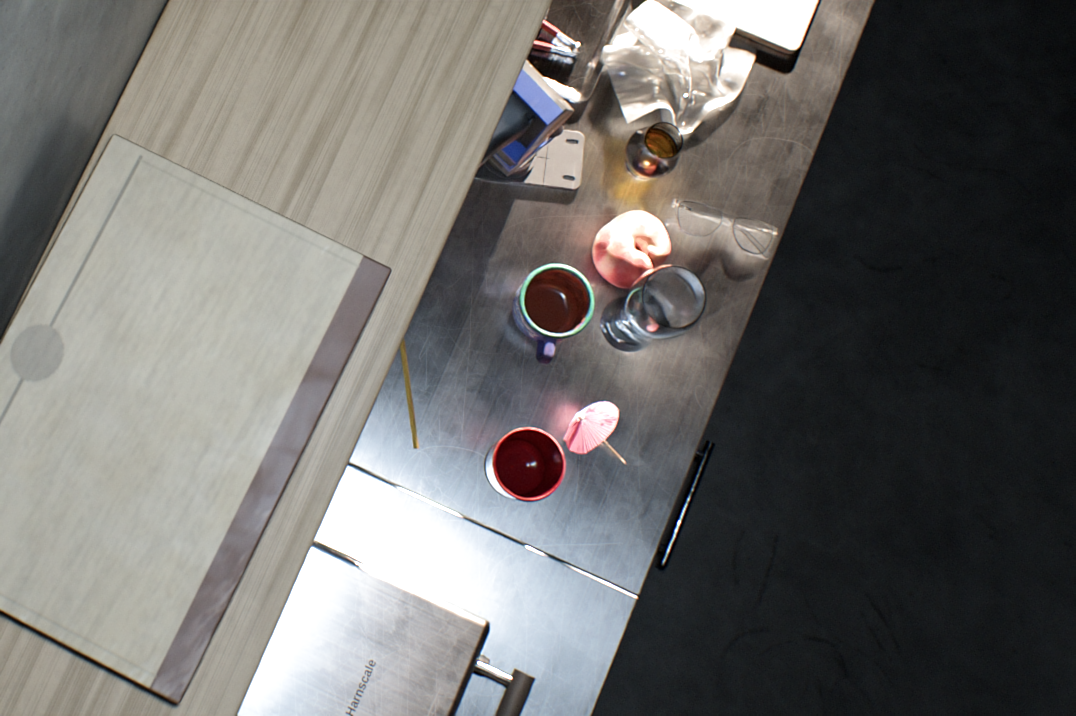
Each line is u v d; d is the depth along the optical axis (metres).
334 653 1.656
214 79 1.085
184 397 0.909
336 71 1.086
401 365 1.910
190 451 0.902
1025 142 2.886
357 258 0.926
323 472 1.027
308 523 1.020
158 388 0.910
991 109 2.901
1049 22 2.936
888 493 2.752
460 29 1.092
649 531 1.865
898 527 2.739
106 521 0.894
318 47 1.090
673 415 1.894
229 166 1.072
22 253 1.009
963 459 2.763
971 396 2.787
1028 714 2.670
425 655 1.655
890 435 2.773
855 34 1.996
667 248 1.875
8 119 0.846
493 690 1.827
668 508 1.870
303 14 1.095
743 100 1.978
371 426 1.894
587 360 1.909
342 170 1.071
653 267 1.881
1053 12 2.940
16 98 0.844
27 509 0.896
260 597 1.010
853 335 2.812
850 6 2.004
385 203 1.066
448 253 1.939
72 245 0.929
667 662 2.693
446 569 1.857
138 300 0.921
